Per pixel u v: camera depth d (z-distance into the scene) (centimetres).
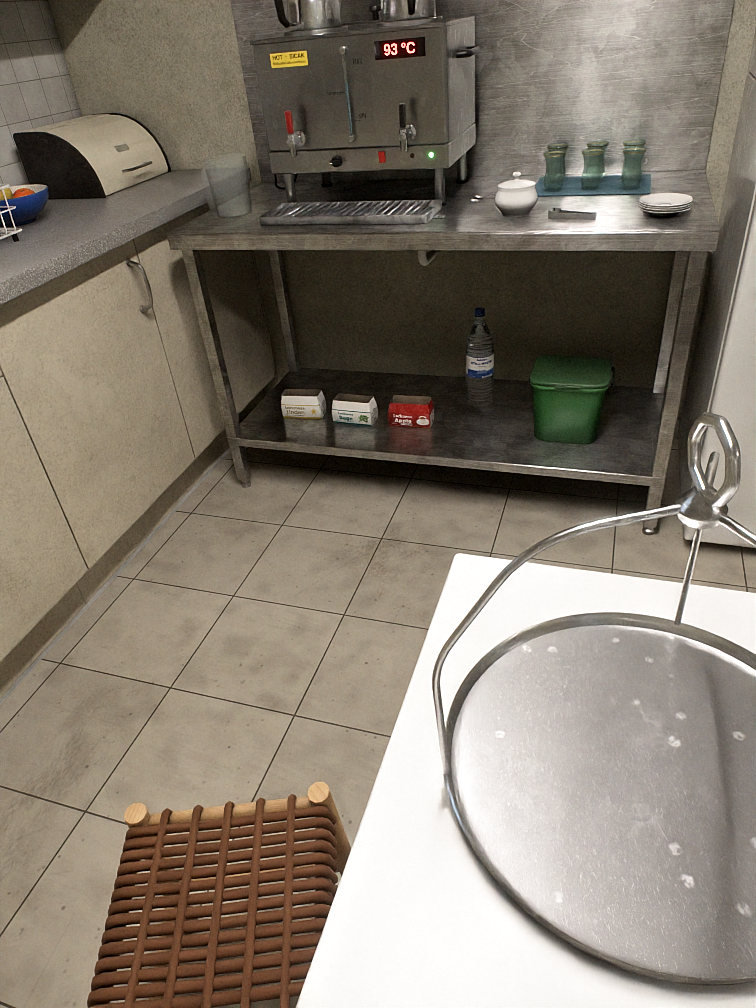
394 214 171.8
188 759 151.1
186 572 203.1
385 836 56.7
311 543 209.0
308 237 174.4
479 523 209.7
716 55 175.5
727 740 60.6
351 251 236.1
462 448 207.5
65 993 116.1
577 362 202.1
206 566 204.6
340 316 251.6
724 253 175.4
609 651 69.8
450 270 229.4
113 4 213.7
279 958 81.6
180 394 213.9
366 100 172.1
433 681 52.0
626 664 68.3
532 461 198.4
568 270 217.8
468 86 184.8
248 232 178.8
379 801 59.3
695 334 217.2
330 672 167.5
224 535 216.2
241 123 222.6
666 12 173.6
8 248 166.4
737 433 166.9
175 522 224.2
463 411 226.0
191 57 215.6
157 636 182.7
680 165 191.6
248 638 179.1
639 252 208.4
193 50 214.3
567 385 191.9
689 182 180.6
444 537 205.8
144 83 224.8
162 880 90.8
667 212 153.5
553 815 56.5
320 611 184.9
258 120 219.6
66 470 171.8
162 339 202.3
